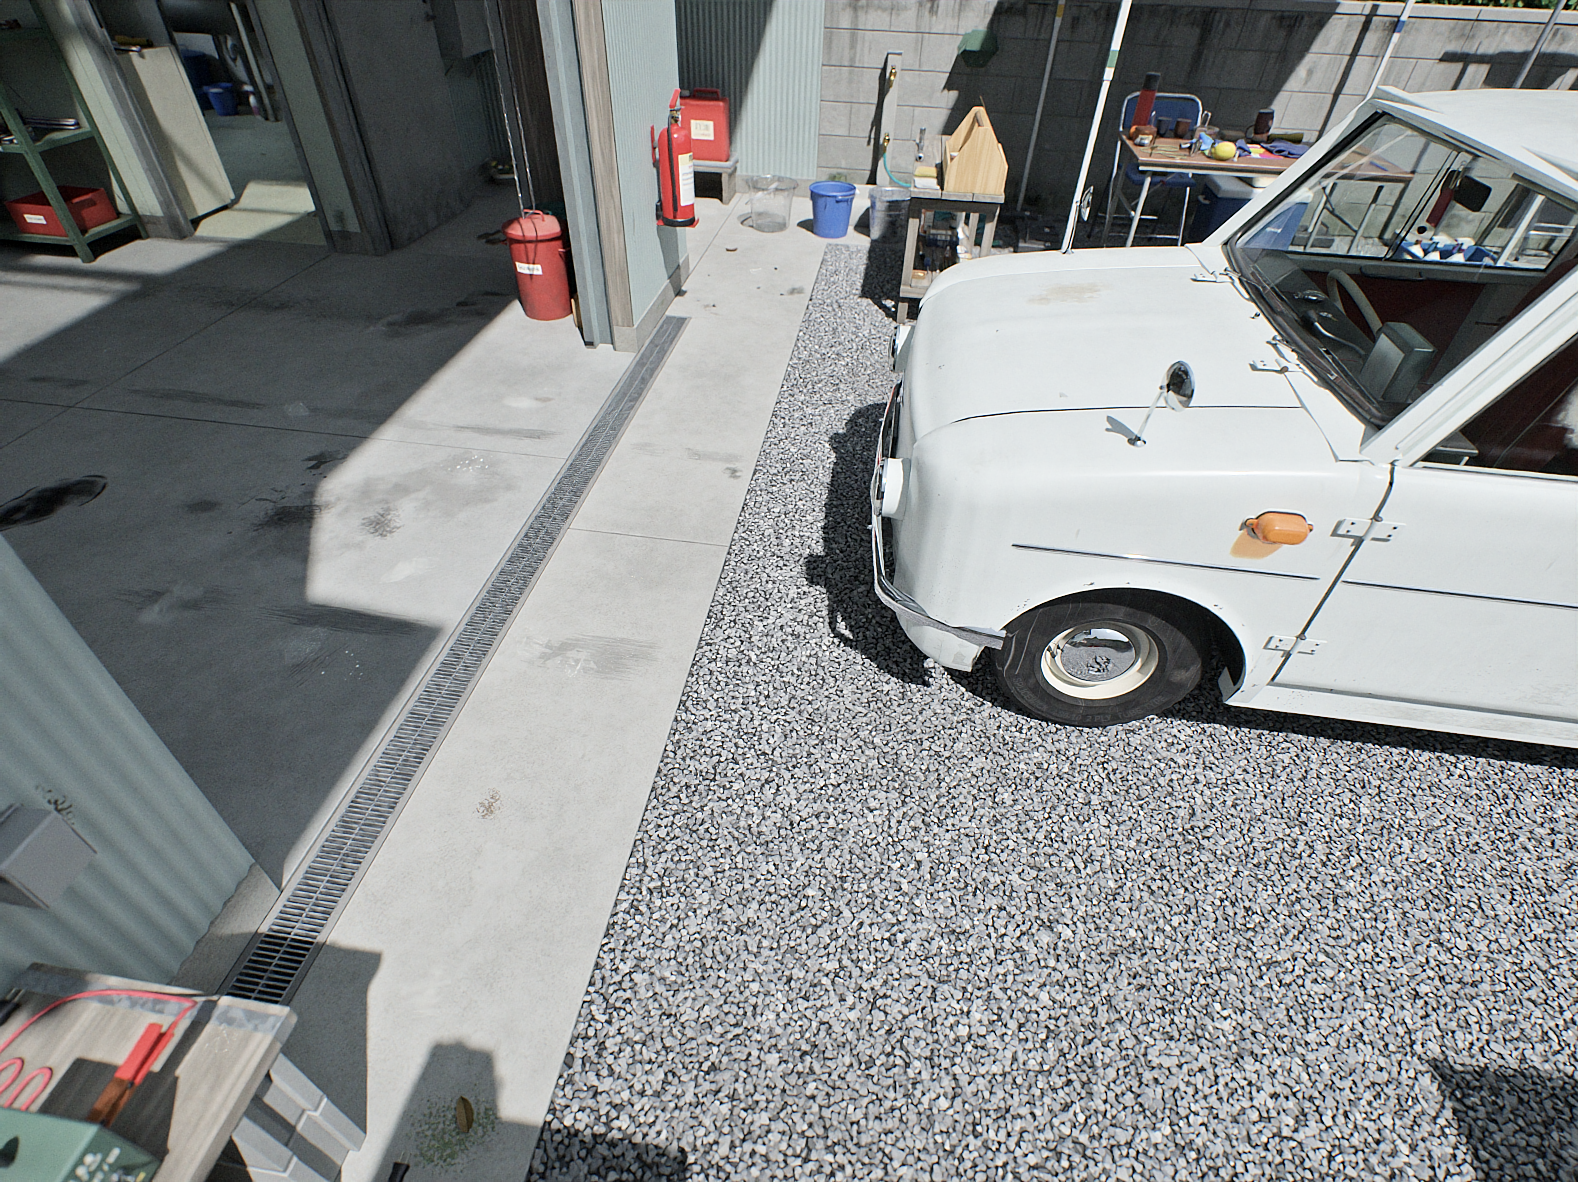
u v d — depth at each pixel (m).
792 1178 1.303
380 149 4.214
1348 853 1.782
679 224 3.583
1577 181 1.331
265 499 2.668
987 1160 1.327
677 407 3.217
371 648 2.166
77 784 1.180
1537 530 1.424
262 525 2.562
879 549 1.959
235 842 1.507
